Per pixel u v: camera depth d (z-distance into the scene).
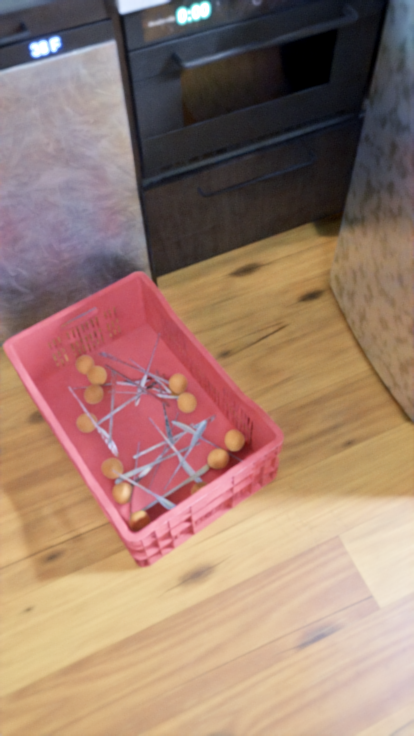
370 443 1.536
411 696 1.234
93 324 1.756
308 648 1.286
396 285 1.364
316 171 1.676
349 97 1.516
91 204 1.435
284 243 1.909
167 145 1.395
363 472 1.495
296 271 1.847
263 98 1.430
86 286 1.644
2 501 1.475
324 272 1.842
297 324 1.740
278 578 1.364
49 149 1.275
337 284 1.701
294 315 1.757
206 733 1.207
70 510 1.459
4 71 1.113
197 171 1.510
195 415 1.573
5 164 1.259
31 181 1.317
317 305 1.775
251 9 1.224
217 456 1.454
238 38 1.261
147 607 1.337
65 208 1.412
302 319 1.749
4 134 1.207
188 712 1.228
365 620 1.313
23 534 1.430
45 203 1.377
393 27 1.120
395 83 1.155
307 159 1.624
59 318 1.506
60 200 1.388
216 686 1.251
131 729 1.214
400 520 1.429
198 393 1.608
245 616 1.323
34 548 1.412
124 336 1.713
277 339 1.713
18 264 1.483
